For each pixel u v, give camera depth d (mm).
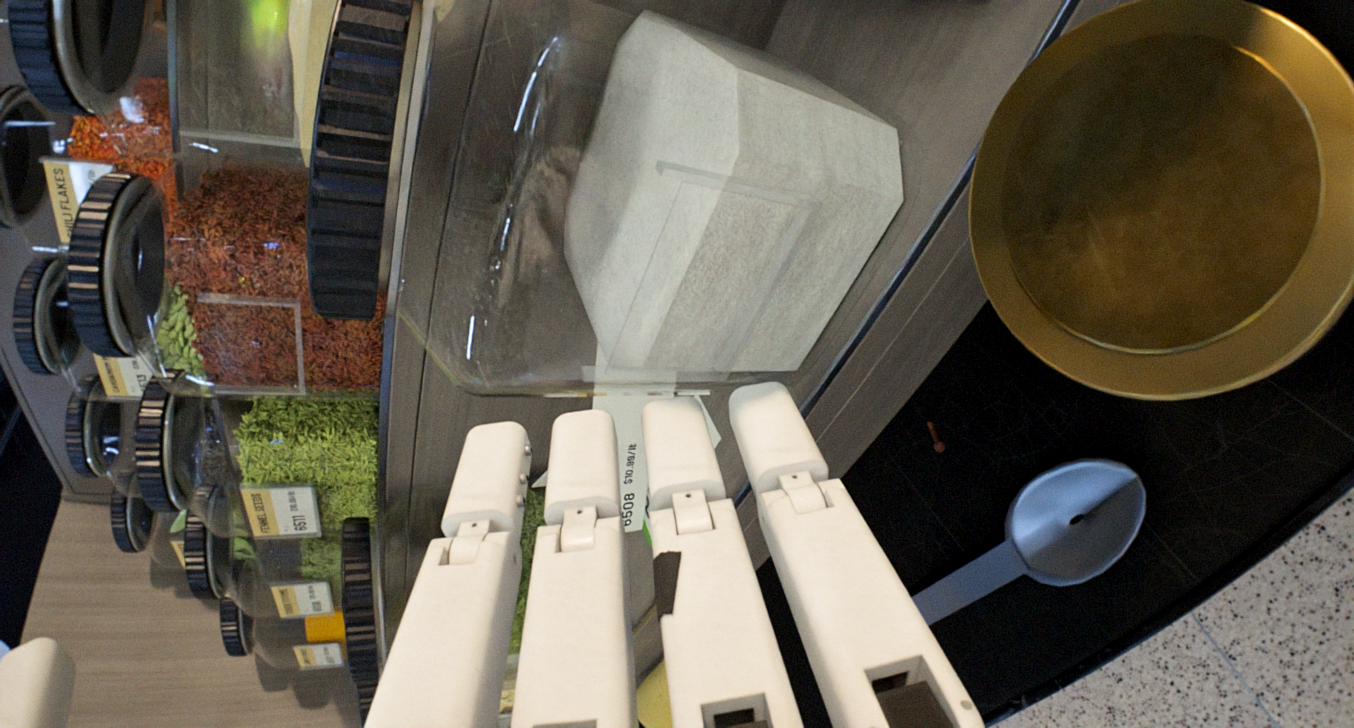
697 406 121
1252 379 66
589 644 69
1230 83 67
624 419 286
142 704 434
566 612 74
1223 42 67
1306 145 58
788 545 83
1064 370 93
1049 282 95
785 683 61
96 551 519
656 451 108
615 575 81
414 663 67
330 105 103
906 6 175
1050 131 95
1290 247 61
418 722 58
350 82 105
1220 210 70
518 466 111
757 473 103
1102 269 87
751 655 65
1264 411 124
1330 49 105
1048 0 132
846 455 253
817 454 103
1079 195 91
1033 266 98
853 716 56
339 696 543
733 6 226
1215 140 70
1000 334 204
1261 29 62
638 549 327
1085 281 90
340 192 109
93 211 209
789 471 101
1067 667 167
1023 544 184
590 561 84
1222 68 68
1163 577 144
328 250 115
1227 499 131
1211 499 135
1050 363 95
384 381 291
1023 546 184
